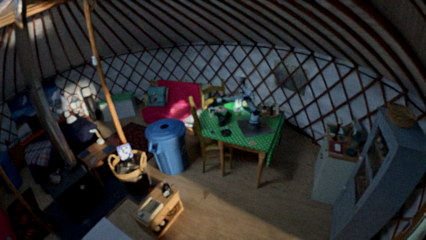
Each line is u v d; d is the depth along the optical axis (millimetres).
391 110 938
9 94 2515
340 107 2319
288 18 1645
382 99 1537
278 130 2251
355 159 1512
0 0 350
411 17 344
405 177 755
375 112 1631
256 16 2069
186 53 4441
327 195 1871
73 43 2881
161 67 4660
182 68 4628
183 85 3828
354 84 1983
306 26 1523
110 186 2454
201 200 2234
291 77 3118
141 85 4913
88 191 1964
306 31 1765
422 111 887
